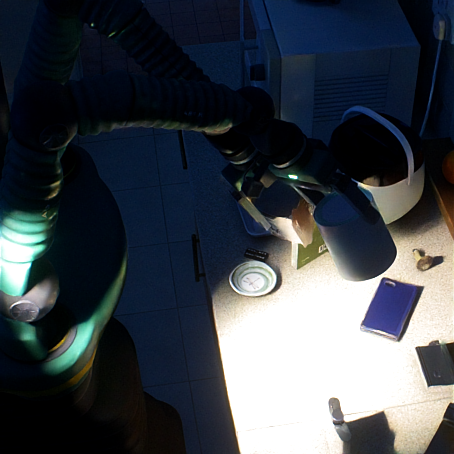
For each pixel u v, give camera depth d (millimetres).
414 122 2410
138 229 3317
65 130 1162
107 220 1633
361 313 1952
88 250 1576
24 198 1213
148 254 3237
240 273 1983
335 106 2220
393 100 2247
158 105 1239
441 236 2130
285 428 1737
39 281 1332
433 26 2108
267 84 2133
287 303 1952
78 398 1672
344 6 2245
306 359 1855
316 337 1897
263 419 1747
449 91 2247
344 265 1564
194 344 2985
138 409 1857
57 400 1644
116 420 1776
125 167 3539
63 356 1415
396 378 1843
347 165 2016
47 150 1176
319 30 2162
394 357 1879
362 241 1530
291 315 1931
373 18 2218
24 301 1319
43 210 1237
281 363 1843
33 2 3266
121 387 1797
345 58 2125
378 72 2177
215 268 2001
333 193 1583
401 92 2237
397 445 1734
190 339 2997
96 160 3553
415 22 2437
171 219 3367
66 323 1458
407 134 2082
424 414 1788
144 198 3430
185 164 2385
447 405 1808
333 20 2197
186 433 2747
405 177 2035
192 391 2857
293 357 1856
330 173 1440
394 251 1591
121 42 1437
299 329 1907
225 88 1325
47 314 1467
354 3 2259
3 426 1646
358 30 2176
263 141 1390
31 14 3298
